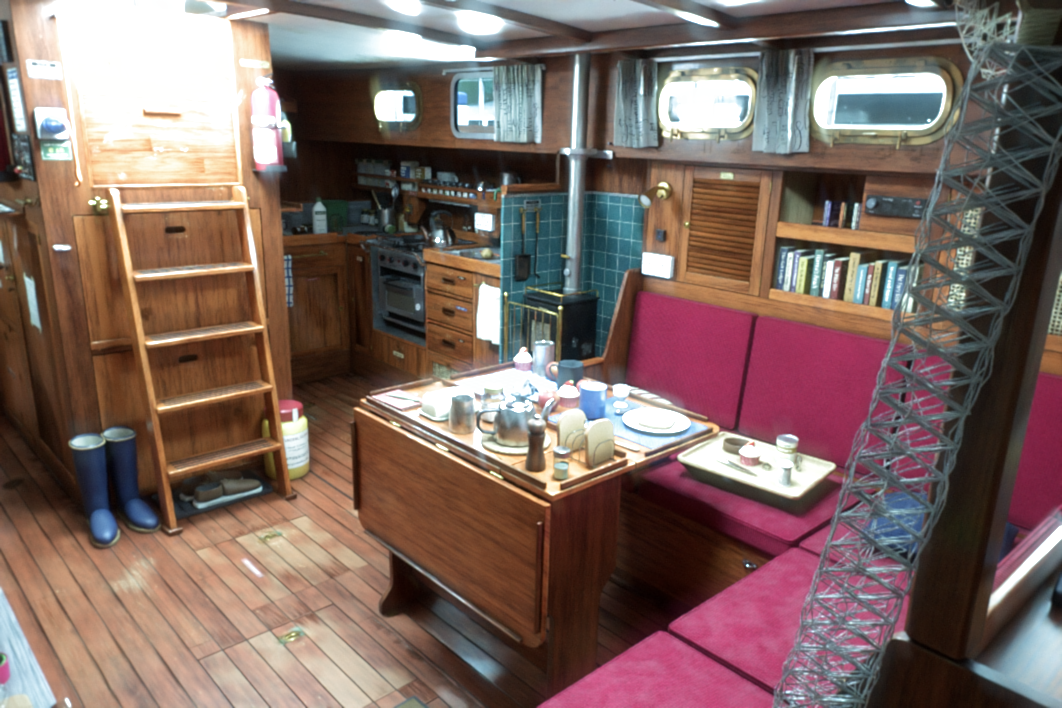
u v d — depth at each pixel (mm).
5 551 2937
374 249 4738
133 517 3097
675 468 2724
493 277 3914
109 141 2973
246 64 3231
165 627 2518
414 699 2213
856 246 2973
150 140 3066
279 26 3321
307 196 5236
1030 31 580
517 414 2055
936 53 2299
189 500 3343
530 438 1927
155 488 3363
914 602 750
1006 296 638
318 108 4847
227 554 2950
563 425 2022
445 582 2198
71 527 3118
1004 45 588
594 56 3236
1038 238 624
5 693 929
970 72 609
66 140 2870
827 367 2754
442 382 2591
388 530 2389
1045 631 863
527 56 3120
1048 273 636
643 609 2678
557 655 2046
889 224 2595
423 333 4763
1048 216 618
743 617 1879
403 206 5331
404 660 2389
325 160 5265
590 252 3719
